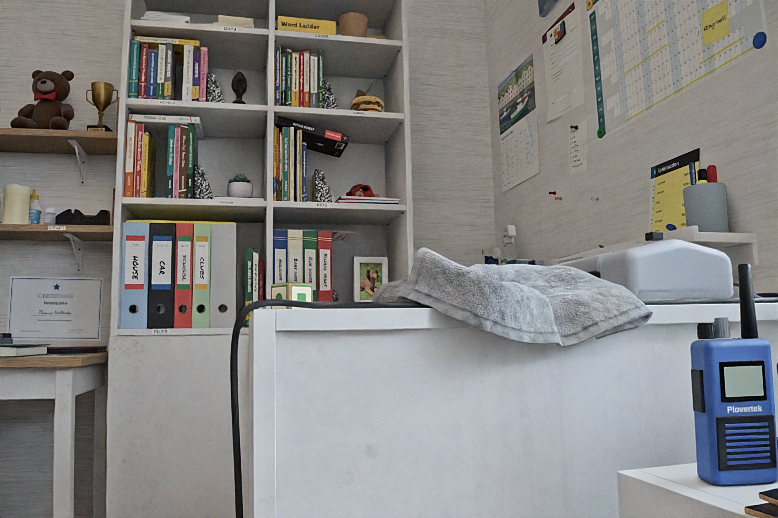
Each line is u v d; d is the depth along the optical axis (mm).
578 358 575
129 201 1788
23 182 2016
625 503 491
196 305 1818
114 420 1685
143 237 1807
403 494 523
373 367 530
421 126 2362
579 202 1778
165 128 1927
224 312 1834
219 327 1826
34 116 1951
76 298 2011
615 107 1601
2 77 2039
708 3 1264
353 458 517
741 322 466
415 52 2395
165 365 1734
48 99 1965
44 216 2019
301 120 2010
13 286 1970
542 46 2002
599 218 1676
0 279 1964
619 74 1583
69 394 1503
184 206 1850
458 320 542
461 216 2354
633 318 552
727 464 436
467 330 553
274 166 1919
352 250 2216
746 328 461
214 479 1726
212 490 1721
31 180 2023
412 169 2332
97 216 1884
